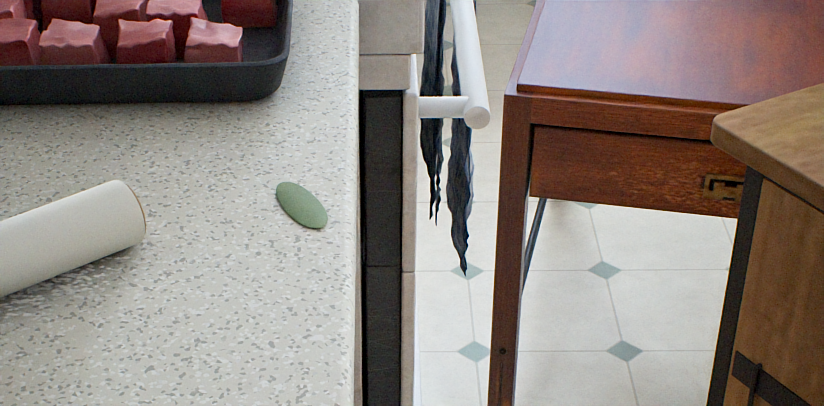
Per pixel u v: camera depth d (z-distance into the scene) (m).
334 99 0.894
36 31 0.910
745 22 1.820
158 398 0.646
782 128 0.860
